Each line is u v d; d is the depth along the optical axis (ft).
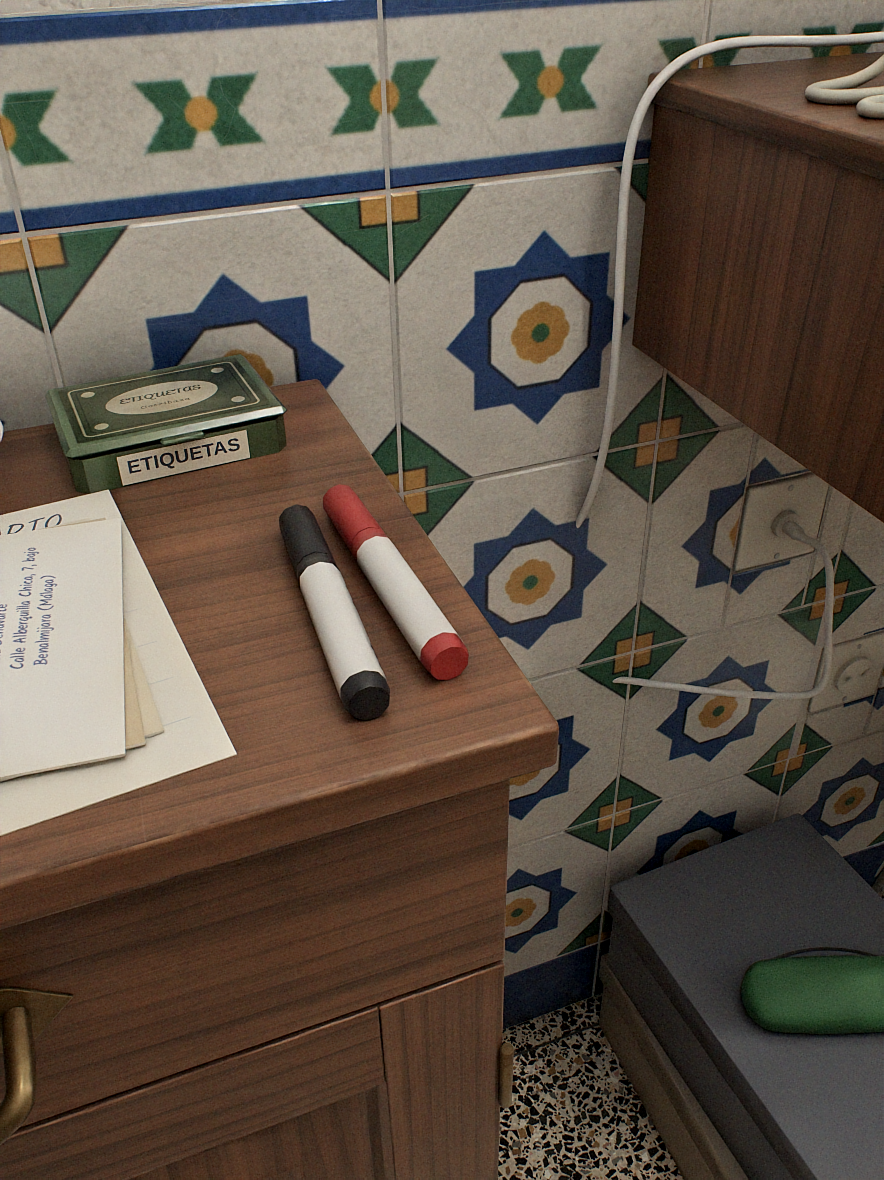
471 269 2.075
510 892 3.268
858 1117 2.654
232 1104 1.465
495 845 1.360
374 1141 1.700
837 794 3.651
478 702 1.245
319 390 1.992
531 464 2.391
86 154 1.718
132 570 1.492
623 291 2.129
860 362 1.647
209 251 1.874
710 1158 3.010
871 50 2.130
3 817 1.107
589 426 2.392
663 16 1.939
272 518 1.606
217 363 1.898
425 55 1.825
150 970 1.250
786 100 1.739
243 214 1.860
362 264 1.989
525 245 2.089
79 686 1.262
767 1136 2.710
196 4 1.662
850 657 3.233
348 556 1.513
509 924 3.361
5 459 1.785
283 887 1.255
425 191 1.958
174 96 1.719
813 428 1.790
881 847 3.974
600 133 2.018
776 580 2.919
